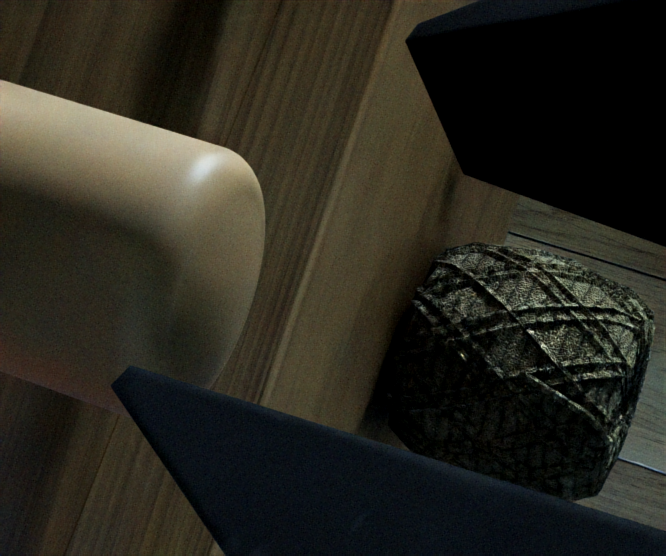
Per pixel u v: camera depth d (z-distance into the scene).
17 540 0.295
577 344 0.456
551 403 0.455
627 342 0.460
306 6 0.342
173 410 0.087
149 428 0.087
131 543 0.343
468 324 0.462
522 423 0.458
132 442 0.328
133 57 0.280
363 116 0.396
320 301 0.407
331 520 0.074
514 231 1.902
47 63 0.255
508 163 0.106
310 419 0.428
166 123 0.300
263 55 0.330
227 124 0.325
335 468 0.076
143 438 0.333
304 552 0.073
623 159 0.101
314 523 0.074
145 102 0.289
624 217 0.104
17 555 0.297
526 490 0.068
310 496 0.076
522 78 0.100
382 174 0.421
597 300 0.464
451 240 0.501
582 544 0.064
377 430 0.490
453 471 0.072
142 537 0.348
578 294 0.465
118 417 0.319
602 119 0.099
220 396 0.086
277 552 0.074
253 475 0.079
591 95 0.098
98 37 0.267
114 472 0.325
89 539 0.323
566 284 0.467
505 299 0.463
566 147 0.102
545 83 0.099
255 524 0.076
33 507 0.297
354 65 0.378
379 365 0.471
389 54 0.399
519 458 0.464
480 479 0.070
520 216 1.901
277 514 0.076
